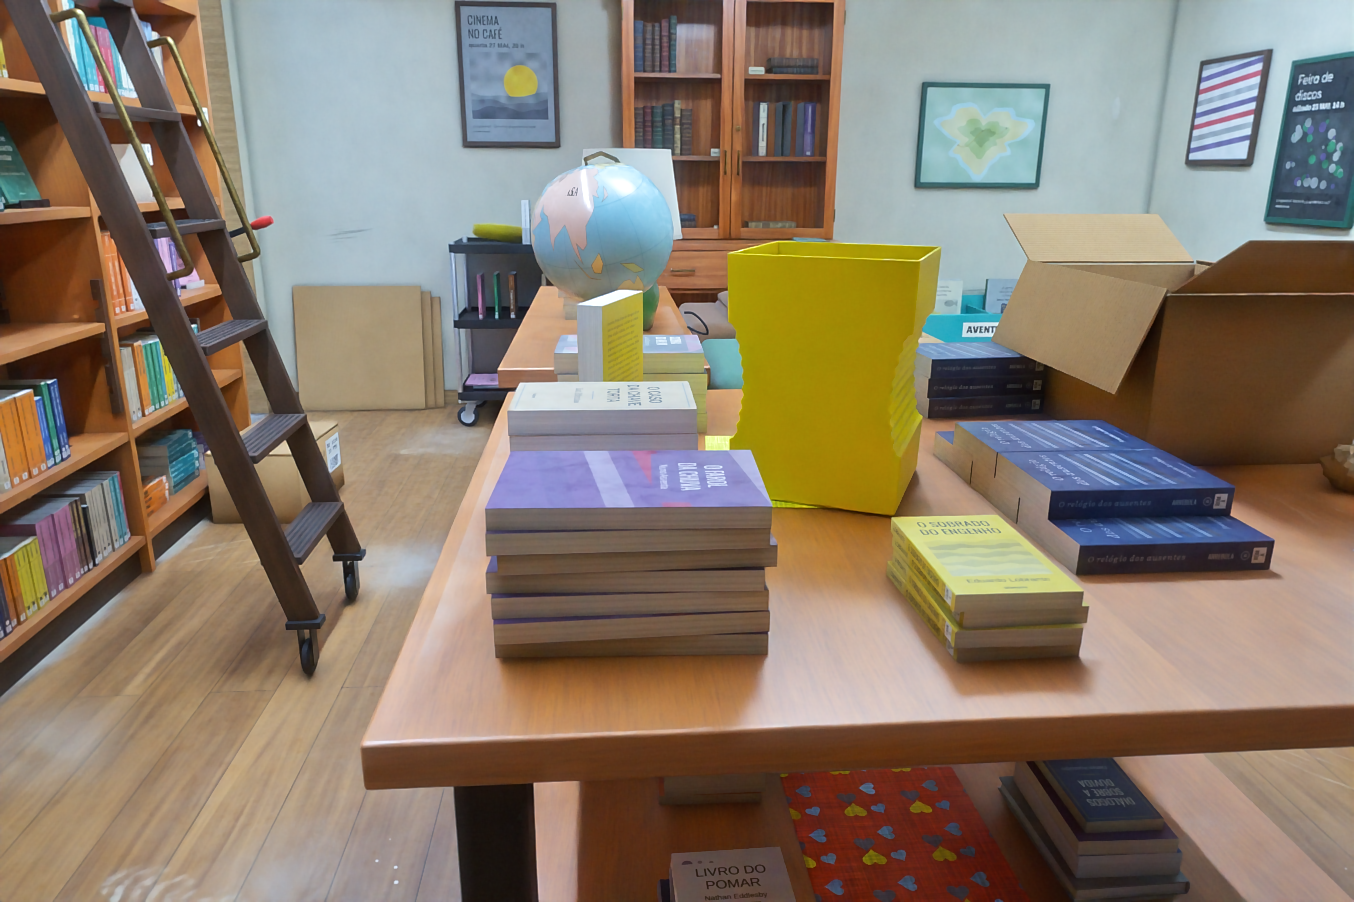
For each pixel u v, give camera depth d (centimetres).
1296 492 119.6
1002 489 111.7
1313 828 173.3
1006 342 160.3
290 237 452.3
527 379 181.9
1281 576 94.6
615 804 144.8
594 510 74.1
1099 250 166.1
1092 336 135.6
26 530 228.3
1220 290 122.0
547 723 68.6
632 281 187.5
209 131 224.7
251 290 236.3
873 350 104.6
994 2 447.4
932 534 88.1
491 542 73.9
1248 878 130.4
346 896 155.5
